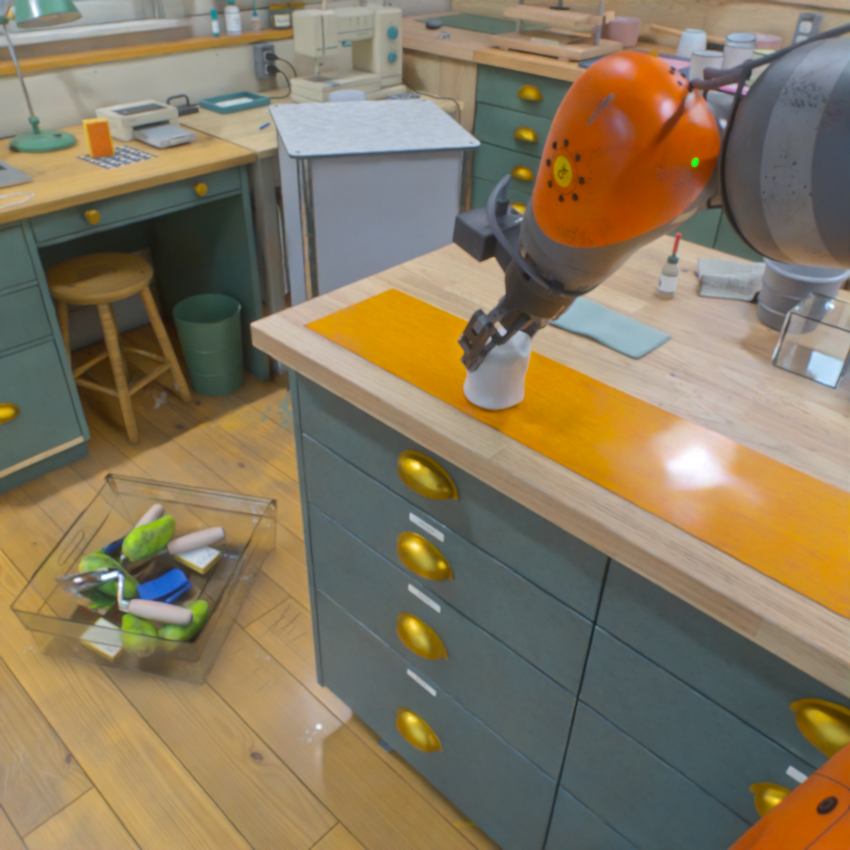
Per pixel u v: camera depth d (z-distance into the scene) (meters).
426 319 1.055
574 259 0.668
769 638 0.649
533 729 1.036
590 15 2.431
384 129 1.848
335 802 1.410
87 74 2.272
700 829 0.879
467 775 1.225
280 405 2.448
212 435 2.310
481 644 1.039
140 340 2.762
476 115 2.710
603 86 0.563
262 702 1.575
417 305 1.088
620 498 0.762
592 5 2.853
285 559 1.903
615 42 2.548
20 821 1.368
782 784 0.762
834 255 0.460
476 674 1.080
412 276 1.168
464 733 1.175
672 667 0.802
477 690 1.096
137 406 2.424
